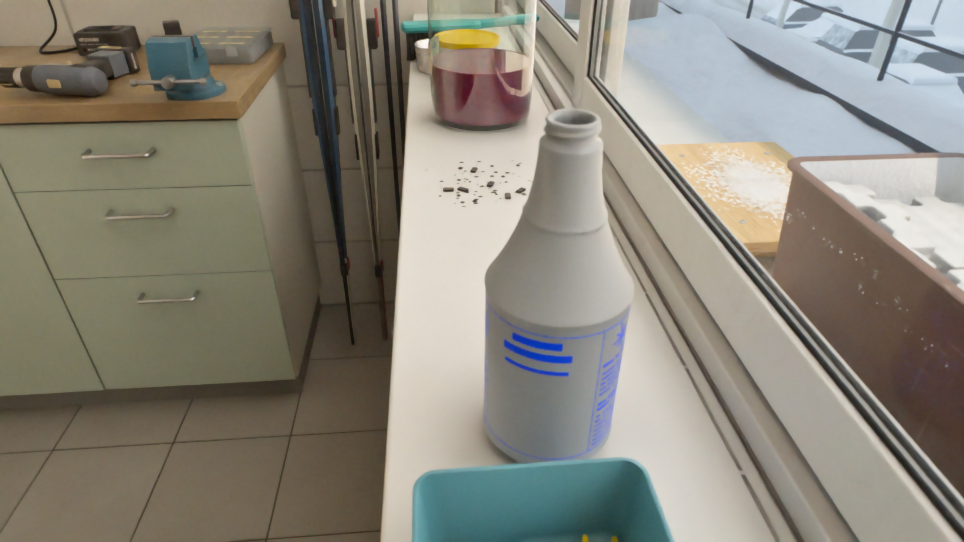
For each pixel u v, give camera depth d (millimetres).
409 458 388
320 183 1859
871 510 295
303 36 1498
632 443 399
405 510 356
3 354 1518
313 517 1417
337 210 1711
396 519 351
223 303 1492
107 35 1465
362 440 1611
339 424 1656
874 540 294
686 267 503
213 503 1446
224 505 1442
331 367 1847
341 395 1748
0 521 1402
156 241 1383
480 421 414
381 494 1471
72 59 1460
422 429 408
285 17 1593
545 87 1052
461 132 876
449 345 481
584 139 284
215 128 1253
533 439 357
